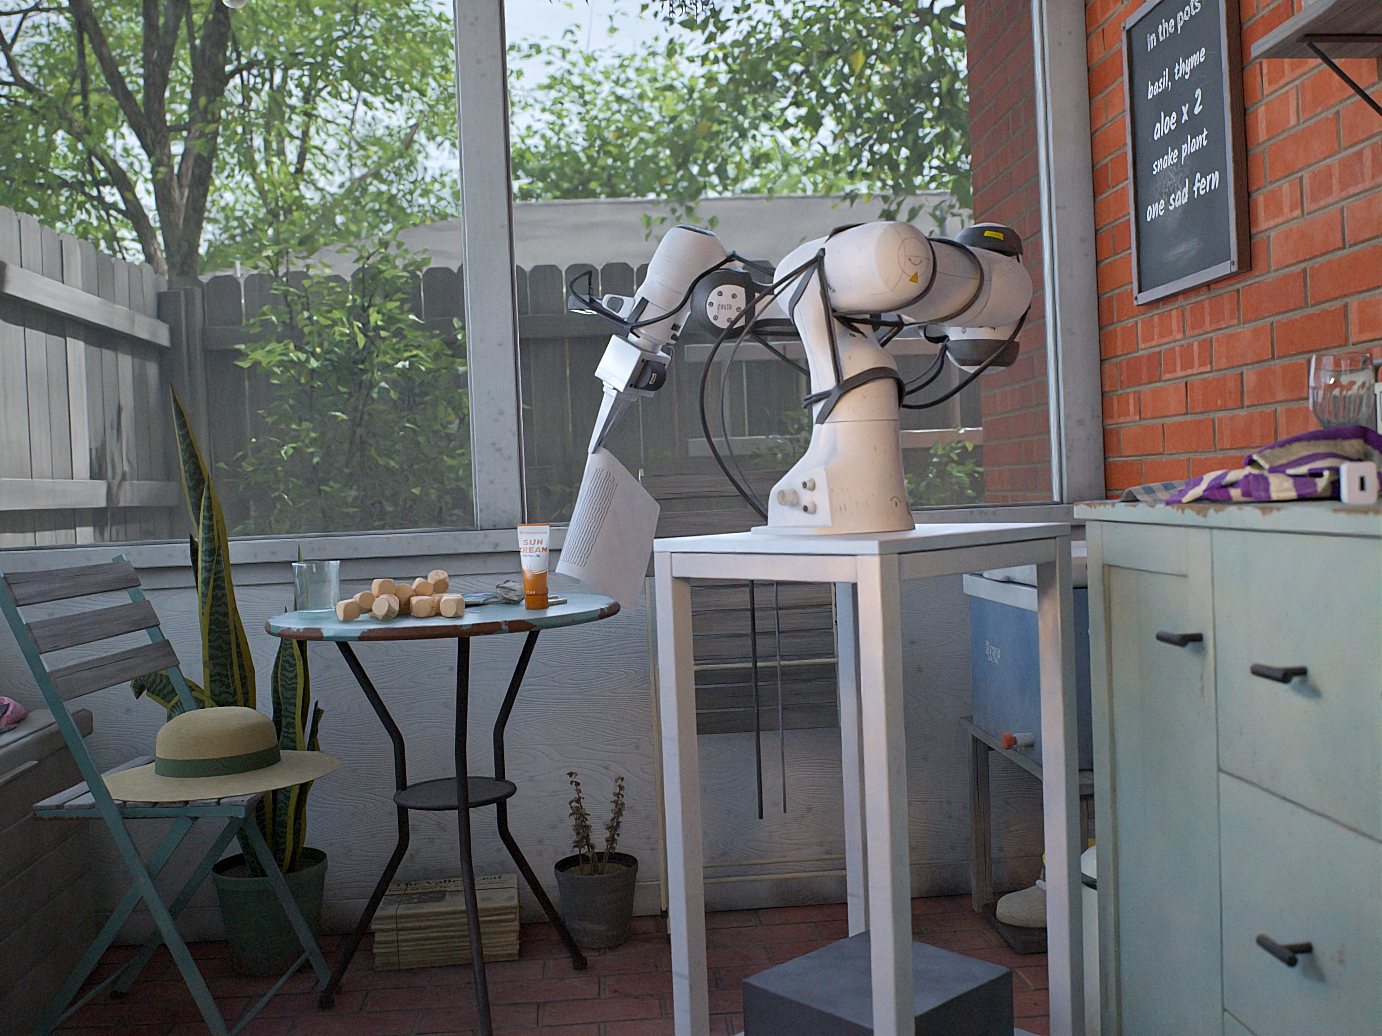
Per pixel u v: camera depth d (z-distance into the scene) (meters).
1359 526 1.036
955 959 1.713
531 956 2.486
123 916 1.939
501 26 2.664
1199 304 2.282
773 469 2.744
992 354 1.842
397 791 2.206
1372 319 1.764
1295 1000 1.186
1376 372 1.628
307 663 2.432
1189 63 2.230
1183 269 2.298
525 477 2.707
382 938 2.423
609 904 2.501
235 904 2.408
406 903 2.479
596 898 2.493
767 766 2.715
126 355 4.467
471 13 2.641
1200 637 1.351
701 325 1.891
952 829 2.746
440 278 5.016
